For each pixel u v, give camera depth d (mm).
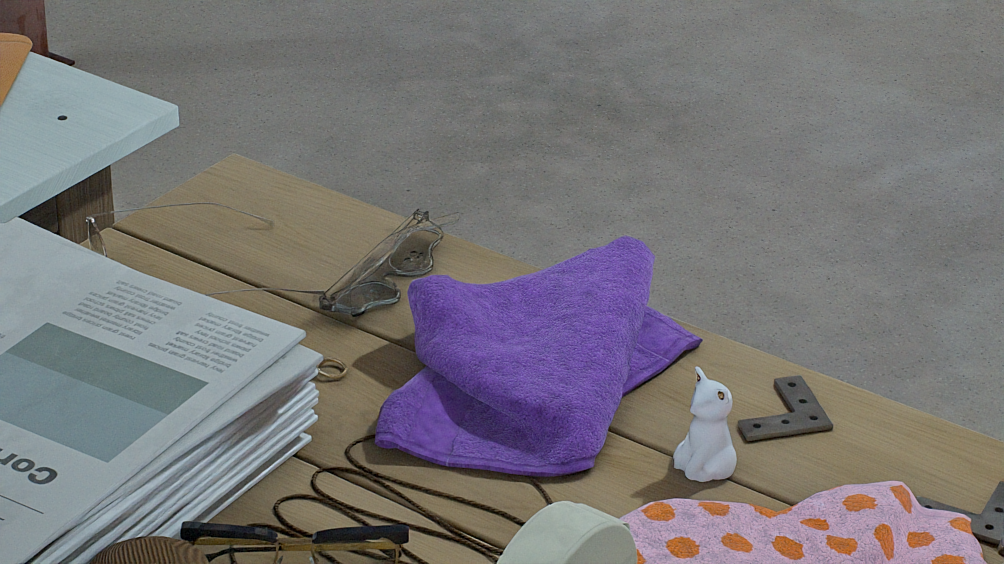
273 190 1801
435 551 1426
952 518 1443
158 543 1315
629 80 3698
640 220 3324
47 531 1311
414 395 1535
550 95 3649
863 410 1564
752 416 1555
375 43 3793
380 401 1561
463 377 1536
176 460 1396
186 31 3817
